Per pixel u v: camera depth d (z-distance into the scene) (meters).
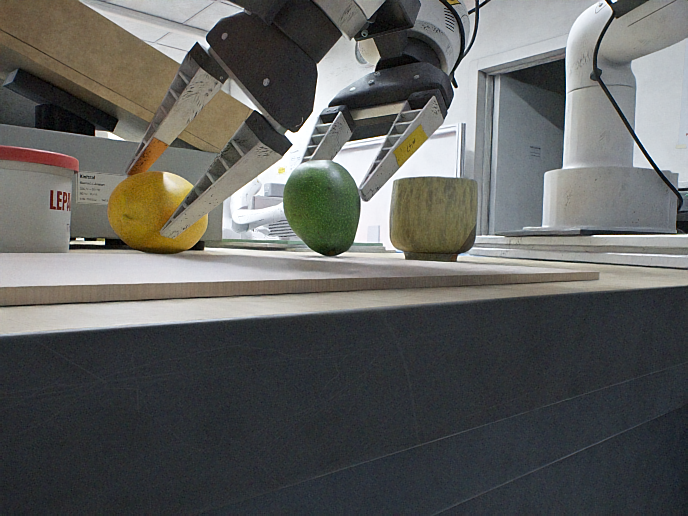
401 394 0.142
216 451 0.110
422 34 0.557
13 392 0.087
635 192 0.644
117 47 0.597
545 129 3.930
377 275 0.198
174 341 0.103
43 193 0.375
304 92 0.411
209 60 0.460
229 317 0.112
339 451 0.130
